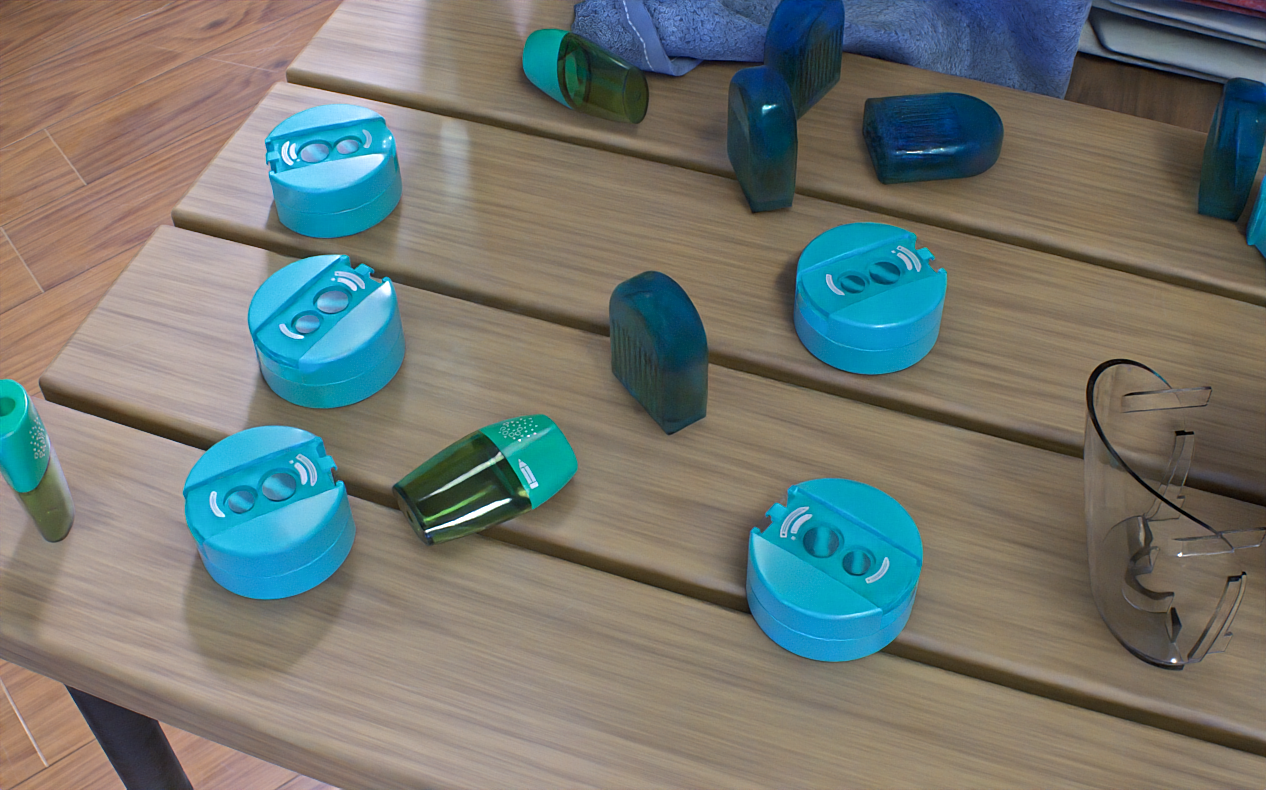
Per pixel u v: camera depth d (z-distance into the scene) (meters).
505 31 0.713
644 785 0.466
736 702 0.484
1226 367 0.568
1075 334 0.581
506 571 0.519
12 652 0.519
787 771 0.468
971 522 0.526
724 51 0.675
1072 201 0.629
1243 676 0.482
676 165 0.658
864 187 0.637
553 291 0.603
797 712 0.481
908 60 0.693
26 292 1.252
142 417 0.570
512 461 0.526
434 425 0.561
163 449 0.556
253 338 0.558
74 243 1.289
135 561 0.524
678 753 0.473
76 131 1.387
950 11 0.708
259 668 0.496
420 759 0.473
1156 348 0.575
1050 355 0.574
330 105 0.639
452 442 0.555
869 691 0.485
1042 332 0.582
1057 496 0.532
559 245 0.619
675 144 0.658
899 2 0.697
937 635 0.497
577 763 0.471
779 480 0.540
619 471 0.545
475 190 0.642
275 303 0.564
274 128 0.632
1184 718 0.476
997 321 0.586
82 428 0.564
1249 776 0.459
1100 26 0.768
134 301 0.606
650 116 0.670
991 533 0.523
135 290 0.610
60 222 1.307
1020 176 0.640
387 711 0.485
